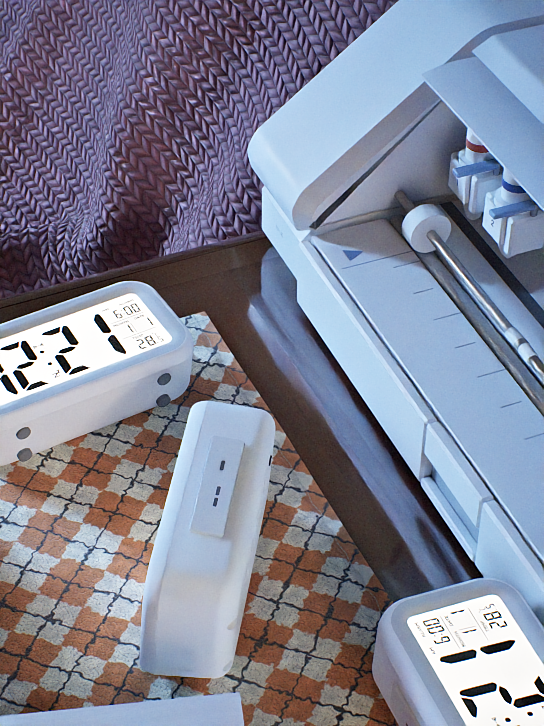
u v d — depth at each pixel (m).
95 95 1.277
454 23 0.947
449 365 0.881
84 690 0.778
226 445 0.796
